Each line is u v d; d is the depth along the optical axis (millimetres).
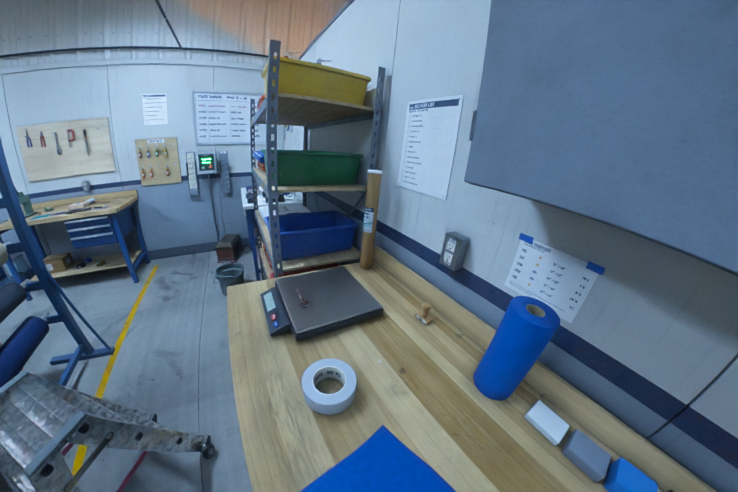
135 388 1030
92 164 1666
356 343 653
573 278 452
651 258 308
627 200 176
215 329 1660
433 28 640
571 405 428
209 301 1957
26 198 1191
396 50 819
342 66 1231
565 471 315
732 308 188
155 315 1639
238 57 2095
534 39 212
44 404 324
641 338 326
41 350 950
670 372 272
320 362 522
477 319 679
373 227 989
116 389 974
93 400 579
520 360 429
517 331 423
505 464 348
